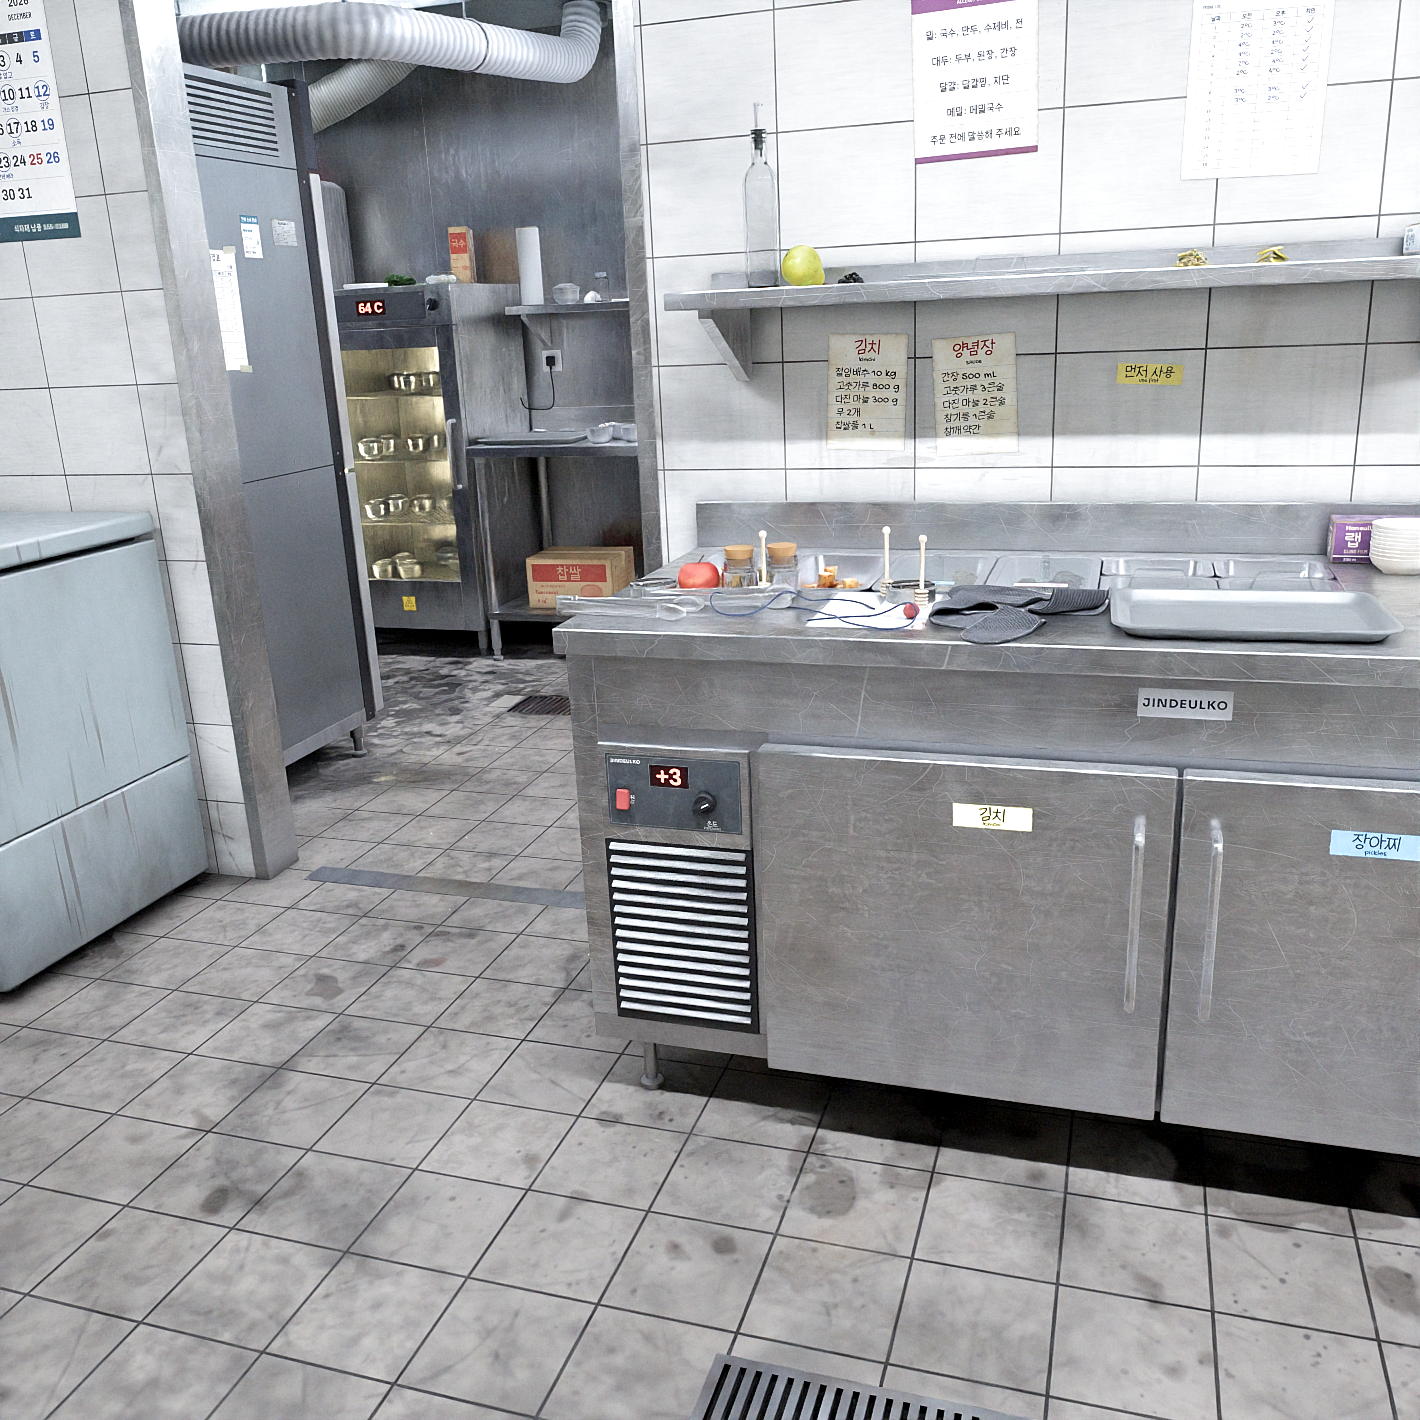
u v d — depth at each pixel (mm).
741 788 1962
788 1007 2007
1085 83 2146
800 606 2015
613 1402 1608
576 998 2577
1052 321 2271
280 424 3566
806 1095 2223
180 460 2919
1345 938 1711
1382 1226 1847
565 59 4282
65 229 2832
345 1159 2106
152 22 2674
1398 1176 1949
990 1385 1607
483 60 3906
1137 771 1739
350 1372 1672
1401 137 2033
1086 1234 1860
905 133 2254
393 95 5261
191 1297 1816
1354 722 1671
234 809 3173
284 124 3512
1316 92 2049
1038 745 1809
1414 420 2144
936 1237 1868
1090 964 1832
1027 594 1998
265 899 3094
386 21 3546
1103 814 1762
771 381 2455
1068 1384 1603
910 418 2396
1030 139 2195
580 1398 1616
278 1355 1705
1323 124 2060
